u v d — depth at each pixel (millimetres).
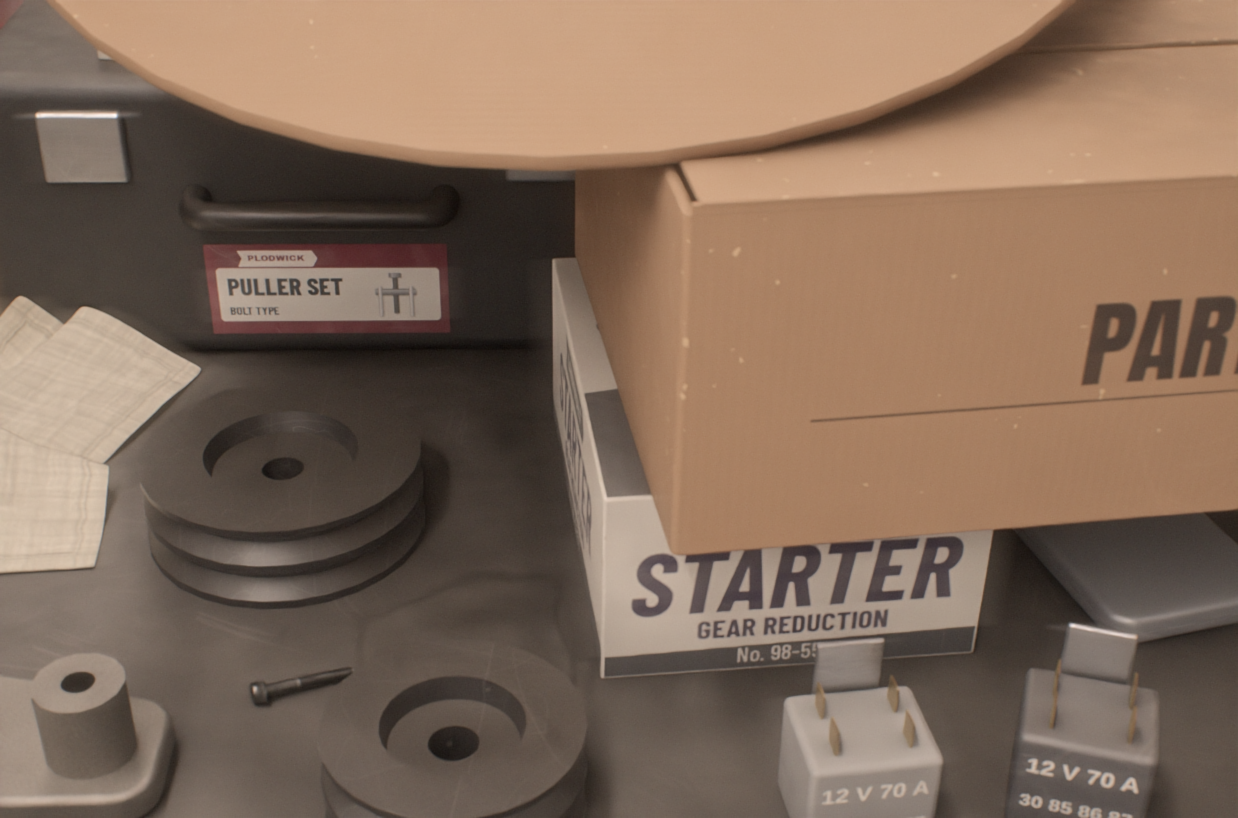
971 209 526
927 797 567
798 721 575
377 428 736
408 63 565
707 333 535
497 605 694
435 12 584
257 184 815
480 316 858
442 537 735
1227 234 545
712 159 538
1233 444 593
